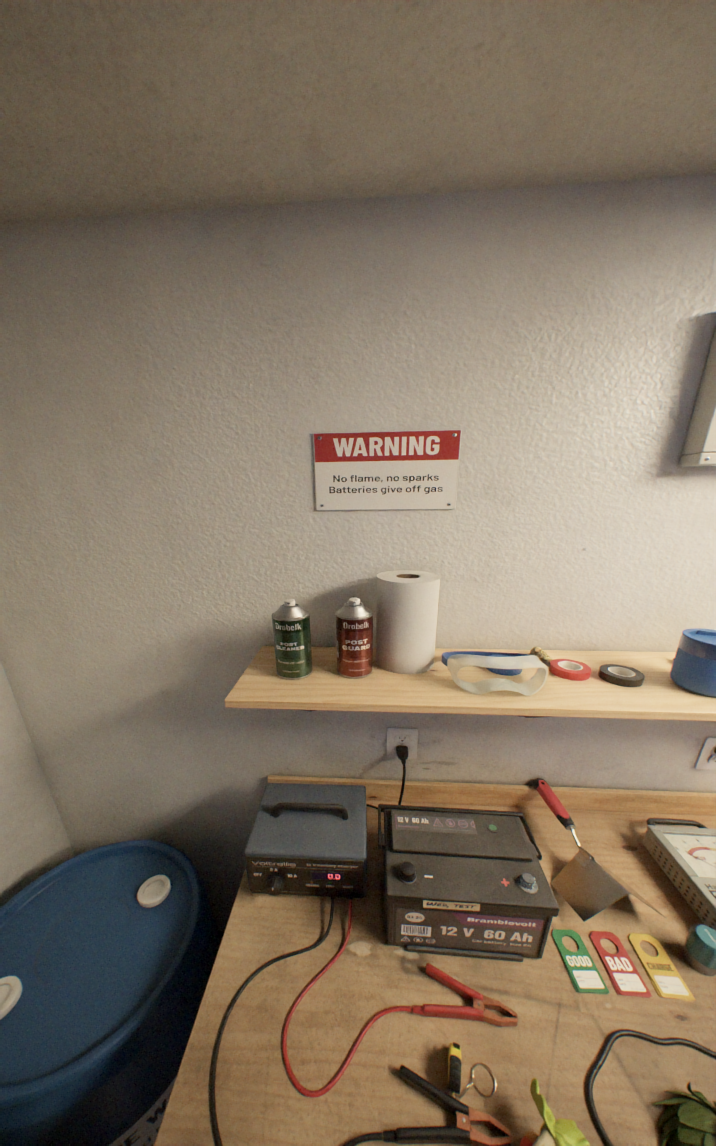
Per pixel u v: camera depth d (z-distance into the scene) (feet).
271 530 2.471
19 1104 1.828
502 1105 1.565
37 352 2.200
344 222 1.899
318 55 1.255
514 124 1.499
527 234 1.866
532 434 2.172
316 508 2.389
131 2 1.115
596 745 2.877
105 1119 2.059
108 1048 1.995
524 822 2.400
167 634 2.797
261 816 2.533
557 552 2.394
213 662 2.854
